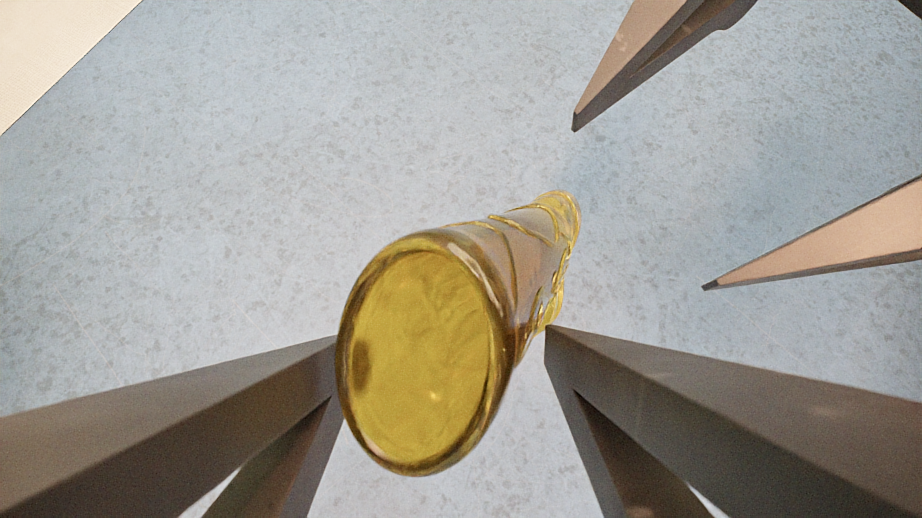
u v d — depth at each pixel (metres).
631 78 0.115
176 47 0.270
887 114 0.258
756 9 0.282
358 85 0.262
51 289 0.221
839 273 0.227
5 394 0.205
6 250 0.228
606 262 0.228
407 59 0.268
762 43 0.274
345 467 0.196
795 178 0.244
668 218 0.236
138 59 0.267
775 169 0.246
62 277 0.223
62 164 0.244
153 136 0.250
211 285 0.223
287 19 0.277
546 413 0.204
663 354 0.063
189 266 0.226
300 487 0.069
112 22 0.275
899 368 0.212
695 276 0.226
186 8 0.280
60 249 0.228
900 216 0.082
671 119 0.256
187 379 0.057
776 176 0.244
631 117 0.256
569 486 0.195
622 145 0.250
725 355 0.213
